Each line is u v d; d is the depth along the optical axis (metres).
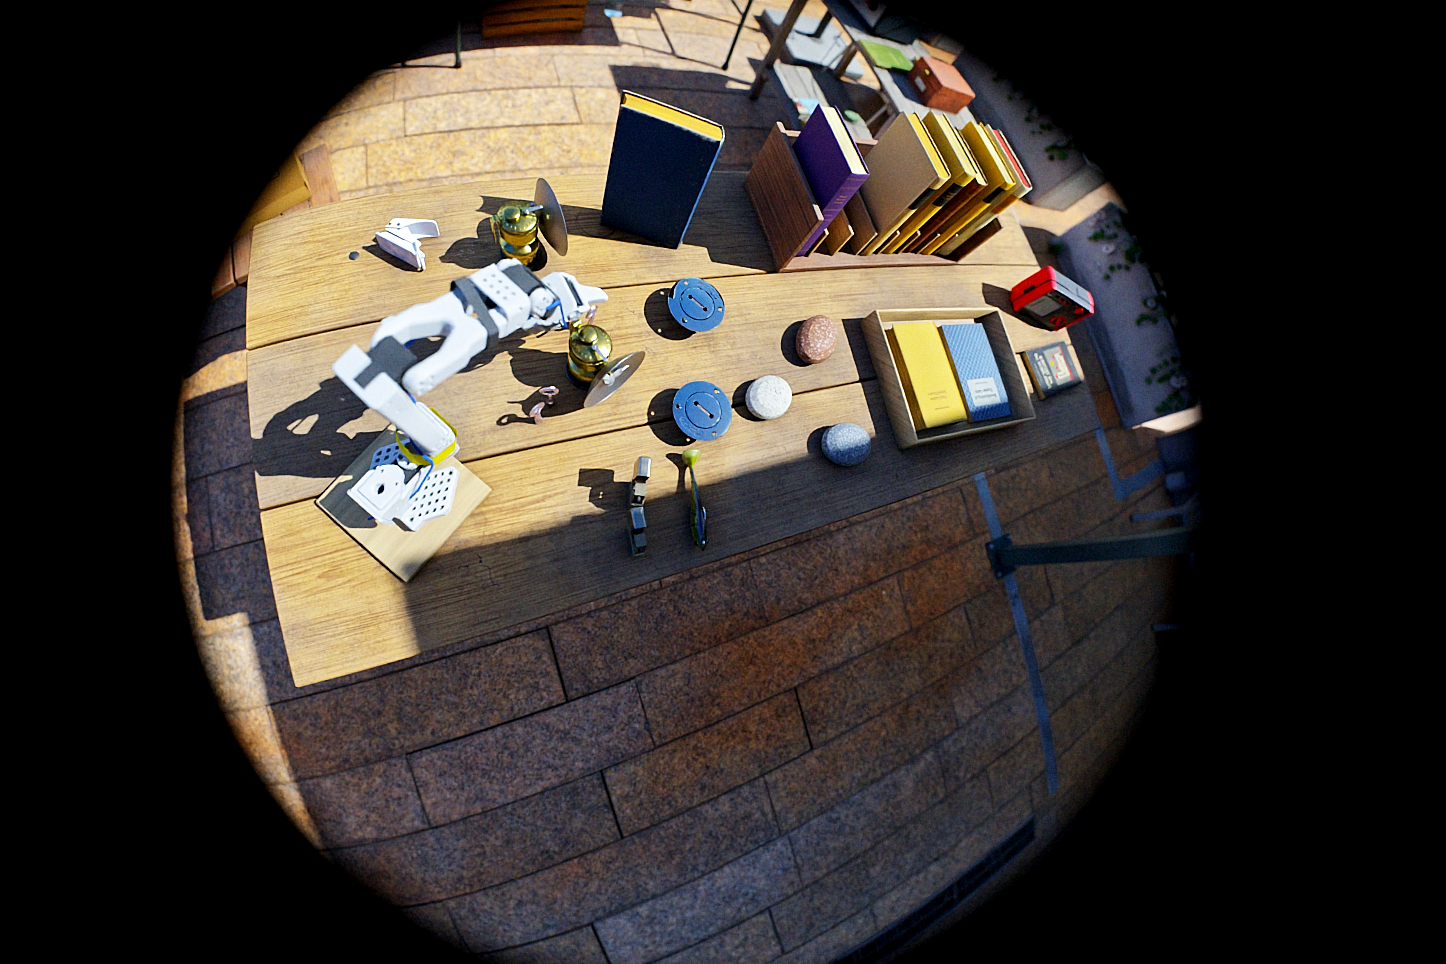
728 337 0.704
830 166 0.603
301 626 0.472
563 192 0.669
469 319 0.362
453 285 0.370
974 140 0.679
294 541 0.486
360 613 0.495
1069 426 0.926
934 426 0.746
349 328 0.546
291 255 0.535
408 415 0.356
